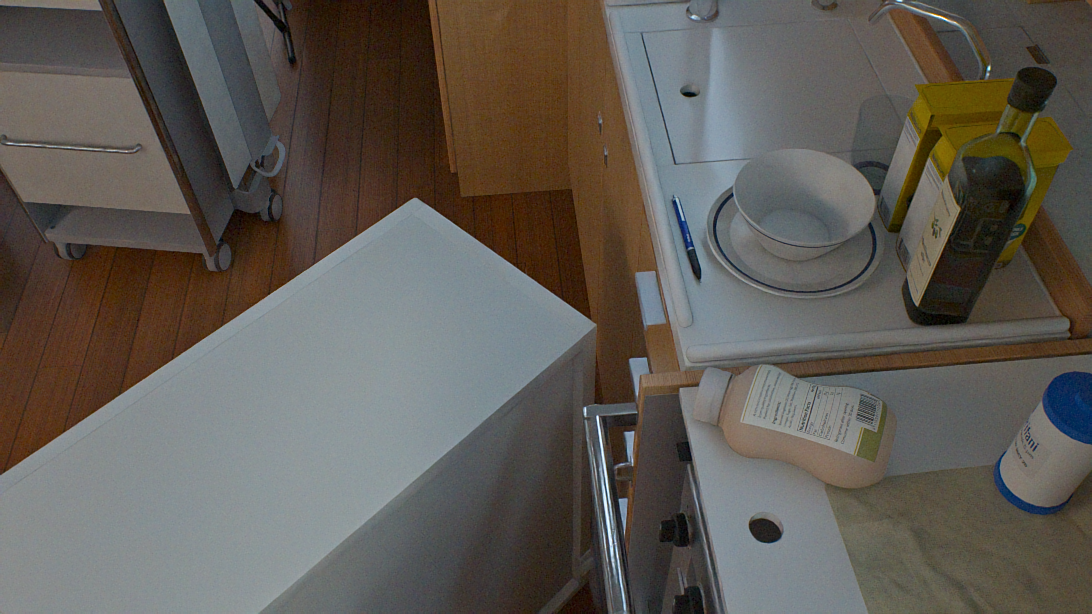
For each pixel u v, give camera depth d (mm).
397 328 1174
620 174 1362
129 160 1996
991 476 859
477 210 2404
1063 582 793
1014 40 1285
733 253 1036
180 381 1129
